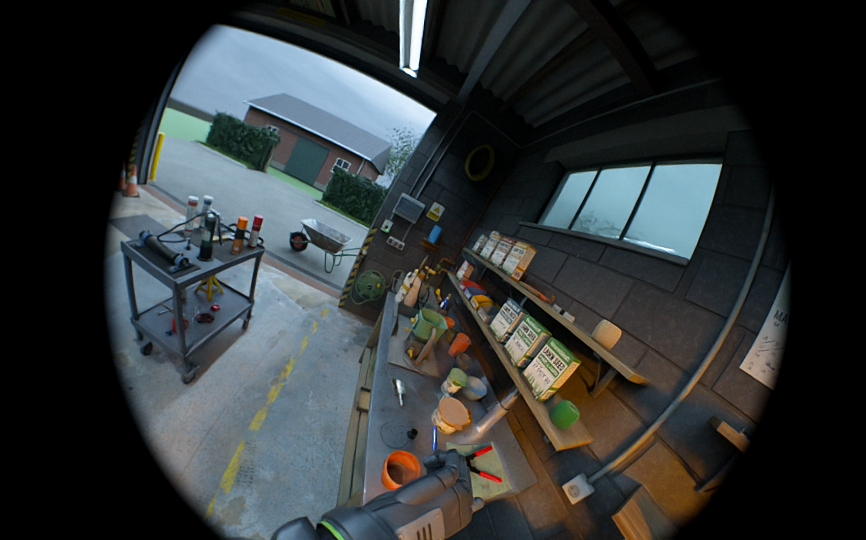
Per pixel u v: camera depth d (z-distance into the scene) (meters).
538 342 0.675
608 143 0.919
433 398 0.862
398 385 0.819
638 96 0.742
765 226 0.194
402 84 1.819
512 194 1.870
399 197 2.128
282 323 1.591
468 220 2.386
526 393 0.569
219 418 0.637
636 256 0.615
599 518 0.297
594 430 0.486
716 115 0.324
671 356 0.388
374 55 1.456
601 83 0.996
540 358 0.617
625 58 0.551
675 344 0.390
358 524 0.064
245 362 1.036
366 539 0.057
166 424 0.383
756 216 0.226
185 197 1.821
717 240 0.341
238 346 1.086
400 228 2.258
